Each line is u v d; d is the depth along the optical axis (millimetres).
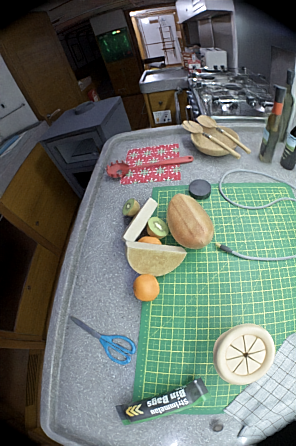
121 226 520
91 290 436
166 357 318
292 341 256
